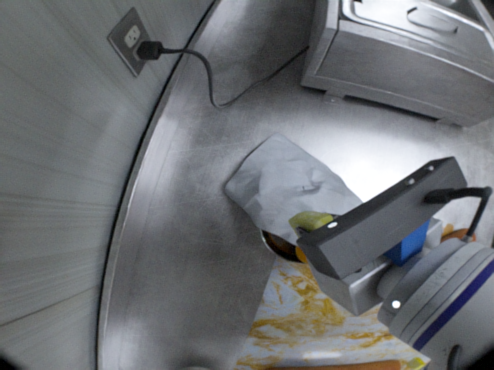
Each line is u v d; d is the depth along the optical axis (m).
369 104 0.562
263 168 0.482
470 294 0.107
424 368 0.122
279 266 0.498
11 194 0.205
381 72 0.425
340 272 0.137
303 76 0.512
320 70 0.470
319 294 0.486
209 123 0.553
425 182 0.156
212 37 0.560
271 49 0.589
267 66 0.579
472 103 0.421
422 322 0.119
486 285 0.105
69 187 0.303
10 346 0.170
